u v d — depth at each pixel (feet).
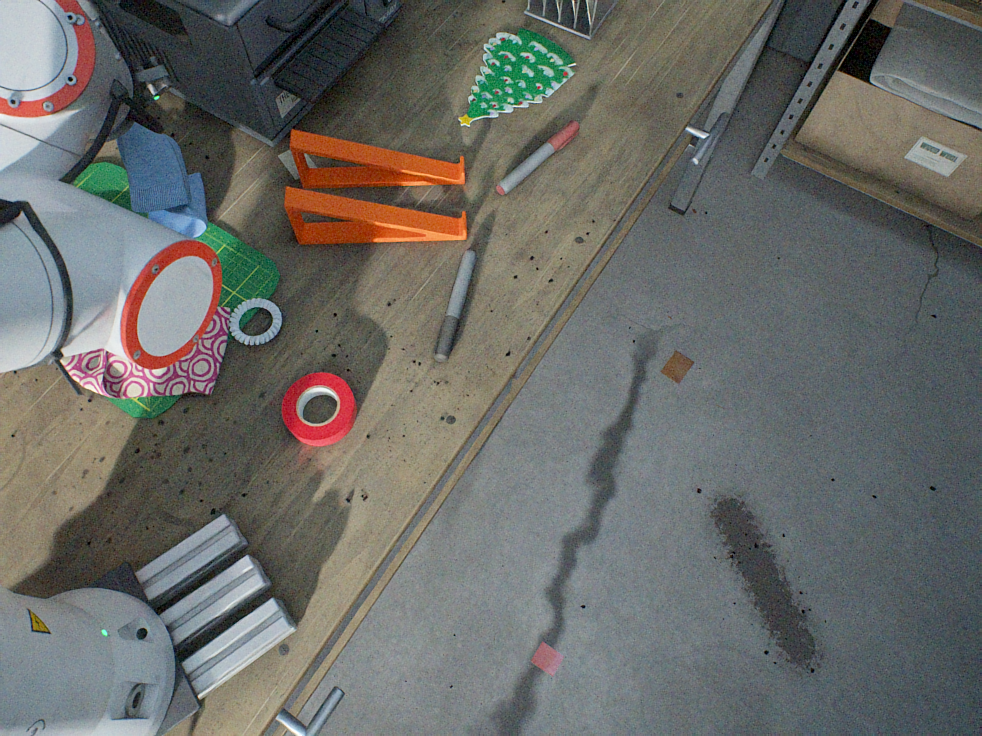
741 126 6.269
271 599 1.968
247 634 1.946
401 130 2.805
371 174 2.684
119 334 1.215
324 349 2.402
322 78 2.545
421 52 2.983
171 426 2.292
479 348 2.398
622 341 5.390
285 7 2.410
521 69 2.923
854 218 5.844
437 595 4.627
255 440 2.269
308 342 2.414
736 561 4.699
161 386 2.331
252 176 2.716
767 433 5.071
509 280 2.510
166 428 2.288
